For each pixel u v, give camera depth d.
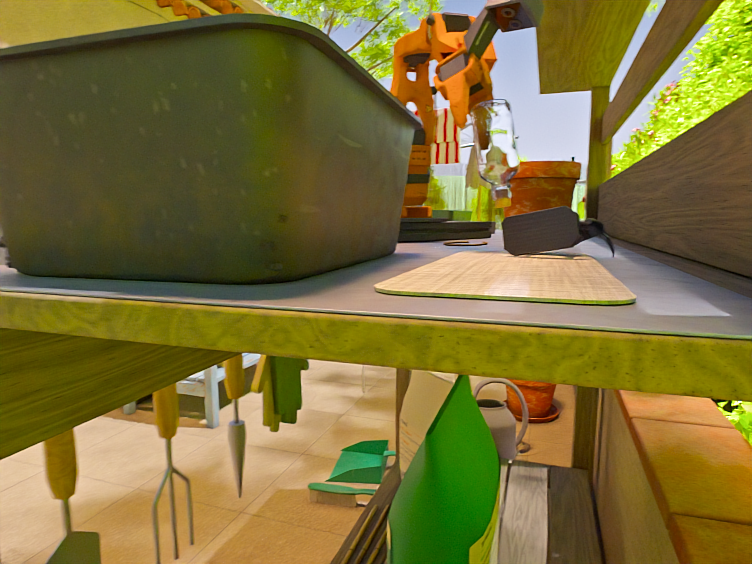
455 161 3.434
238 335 0.216
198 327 0.222
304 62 0.253
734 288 0.271
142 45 0.251
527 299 0.218
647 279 0.299
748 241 0.310
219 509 1.503
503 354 0.180
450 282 0.267
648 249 0.611
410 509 0.658
